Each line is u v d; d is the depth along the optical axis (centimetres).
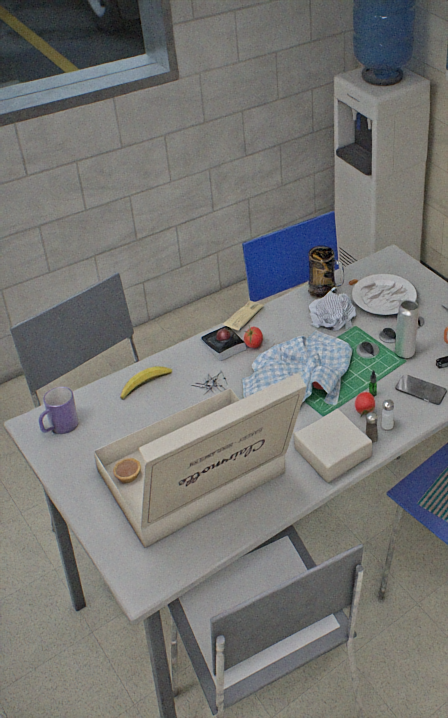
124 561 218.4
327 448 240.8
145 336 408.9
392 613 299.0
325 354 277.2
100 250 384.0
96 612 297.6
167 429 249.3
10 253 358.3
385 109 373.9
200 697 275.4
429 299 304.5
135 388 266.2
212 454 208.6
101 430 252.5
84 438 250.0
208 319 419.9
